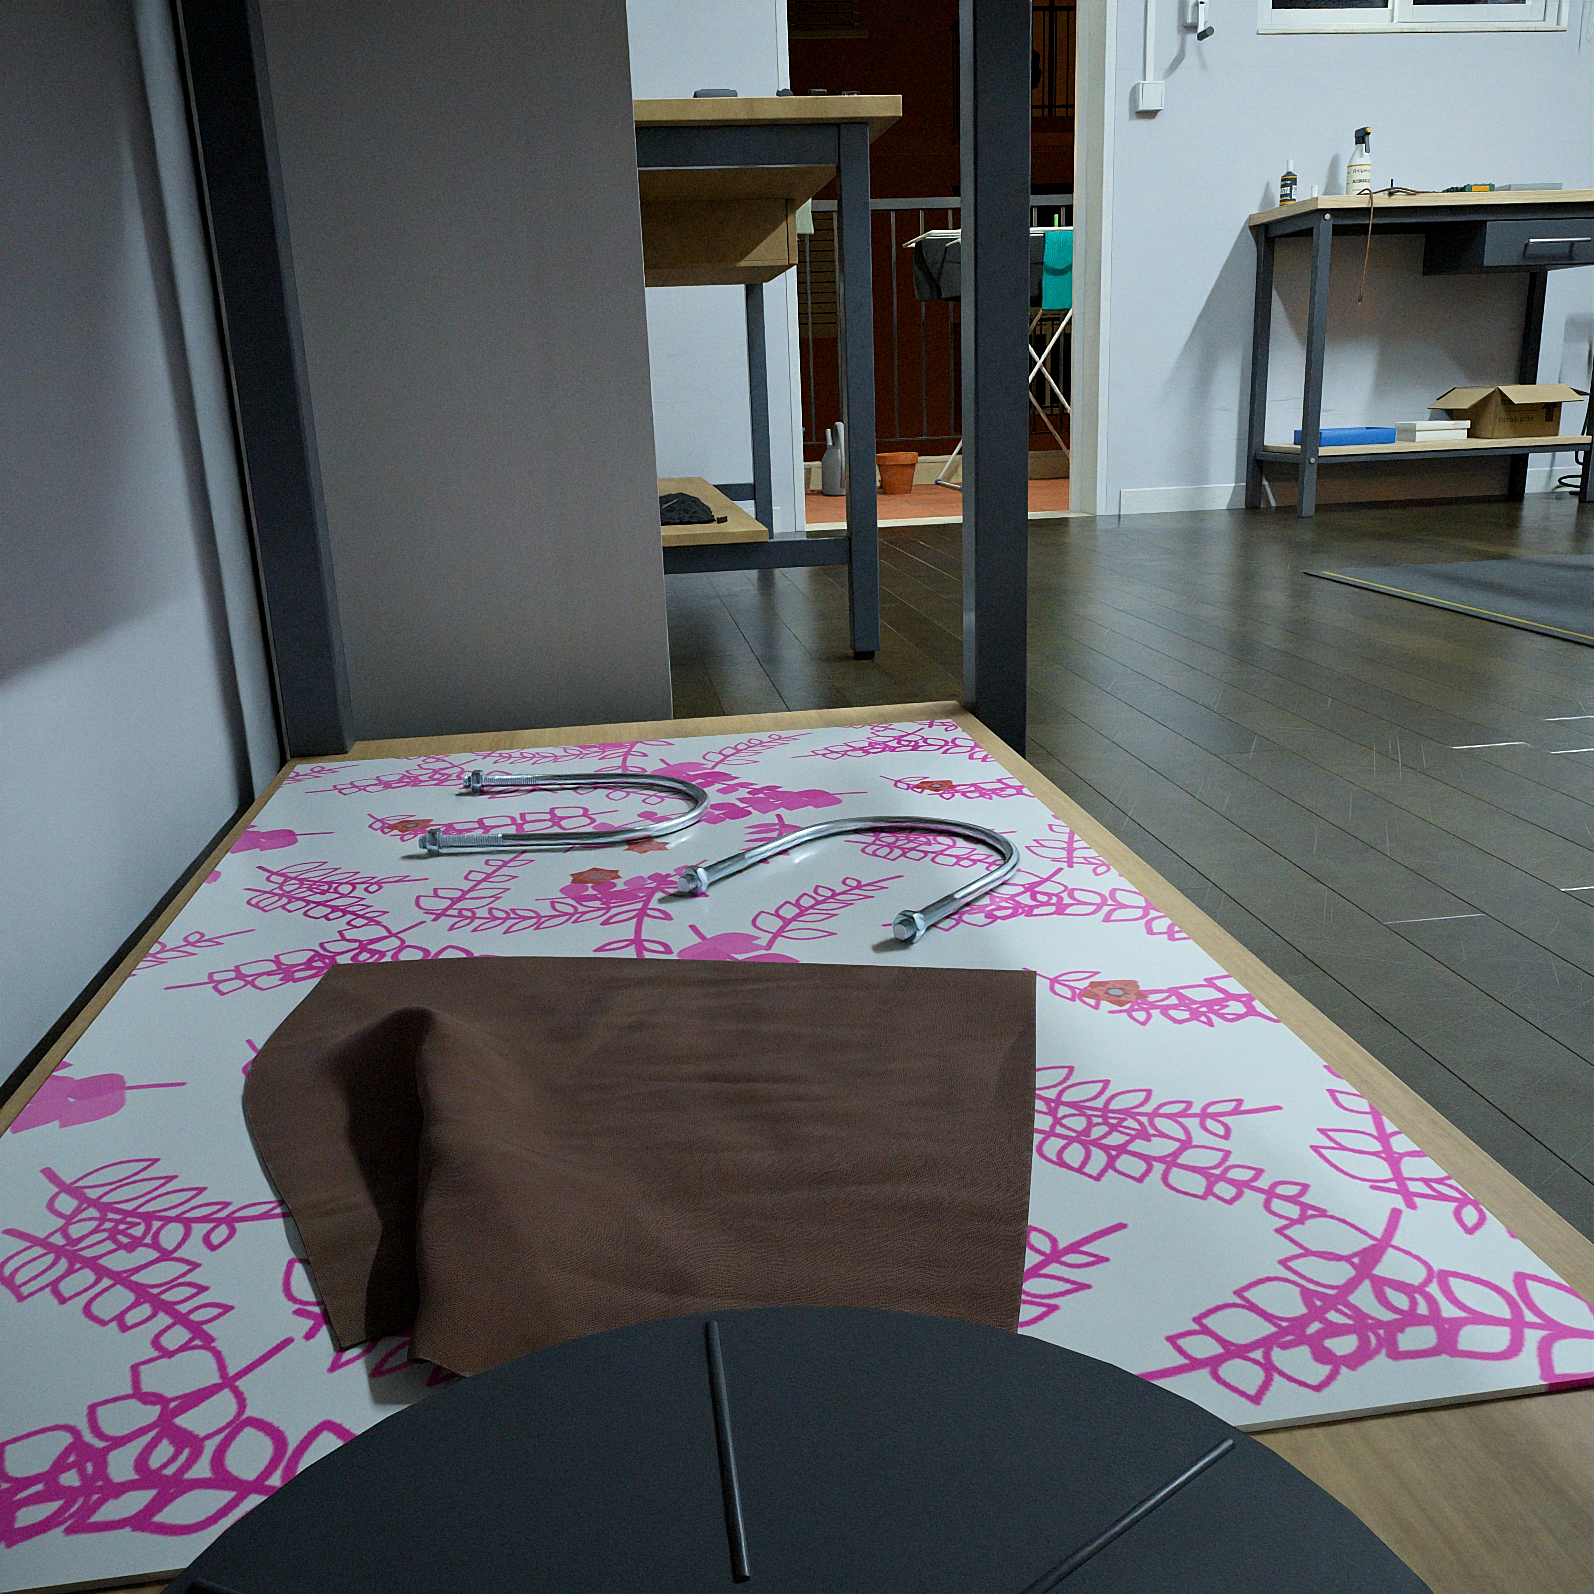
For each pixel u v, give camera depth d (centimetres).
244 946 64.7
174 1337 37.6
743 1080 50.1
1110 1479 23.0
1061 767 149.8
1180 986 56.6
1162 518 396.0
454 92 100.5
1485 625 219.4
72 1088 51.8
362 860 76.2
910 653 215.5
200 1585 21.6
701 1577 21.5
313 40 98.4
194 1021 57.0
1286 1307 37.1
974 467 101.1
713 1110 48.1
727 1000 56.7
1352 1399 33.7
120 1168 46.2
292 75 98.8
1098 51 382.4
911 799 83.2
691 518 217.9
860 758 92.7
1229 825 128.7
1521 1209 41.3
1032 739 161.8
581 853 75.9
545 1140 46.0
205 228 101.7
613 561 111.0
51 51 74.0
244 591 104.9
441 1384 35.4
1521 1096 79.6
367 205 101.7
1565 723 159.5
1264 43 382.3
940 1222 41.2
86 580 73.3
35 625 66.3
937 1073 50.0
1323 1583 20.9
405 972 60.7
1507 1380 34.1
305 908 69.3
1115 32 376.3
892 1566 21.5
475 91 100.7
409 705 111.9
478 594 110.3
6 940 60.7
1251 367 406.0
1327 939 102.4
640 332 106.6
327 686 98.9
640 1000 57.0
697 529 207.7
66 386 72.5
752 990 57.5
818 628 240.7
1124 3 374.7
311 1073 51.5
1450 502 408.2
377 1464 24.0
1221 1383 34.4
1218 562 302.2
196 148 100.9
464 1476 23.7
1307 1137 45.2
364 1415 34.5
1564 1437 32.6
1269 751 152.8
